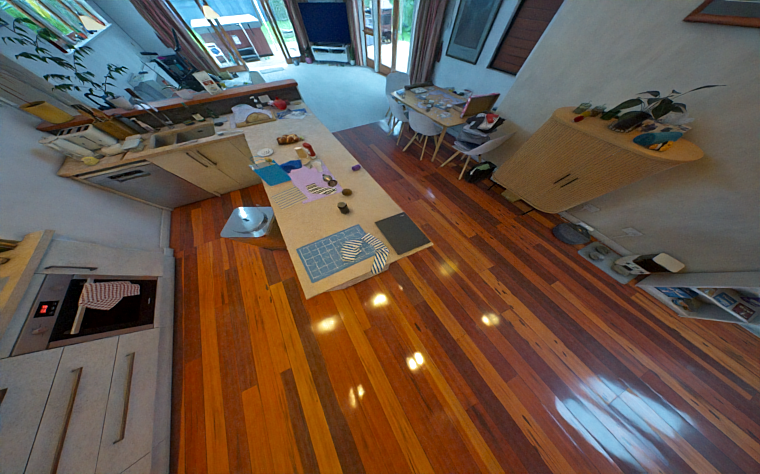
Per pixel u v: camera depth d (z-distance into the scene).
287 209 1.232
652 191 1.441
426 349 1.432
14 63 1.726
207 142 1.761
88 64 2.535
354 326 1.536
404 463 1.109
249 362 1.414
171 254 1.953
